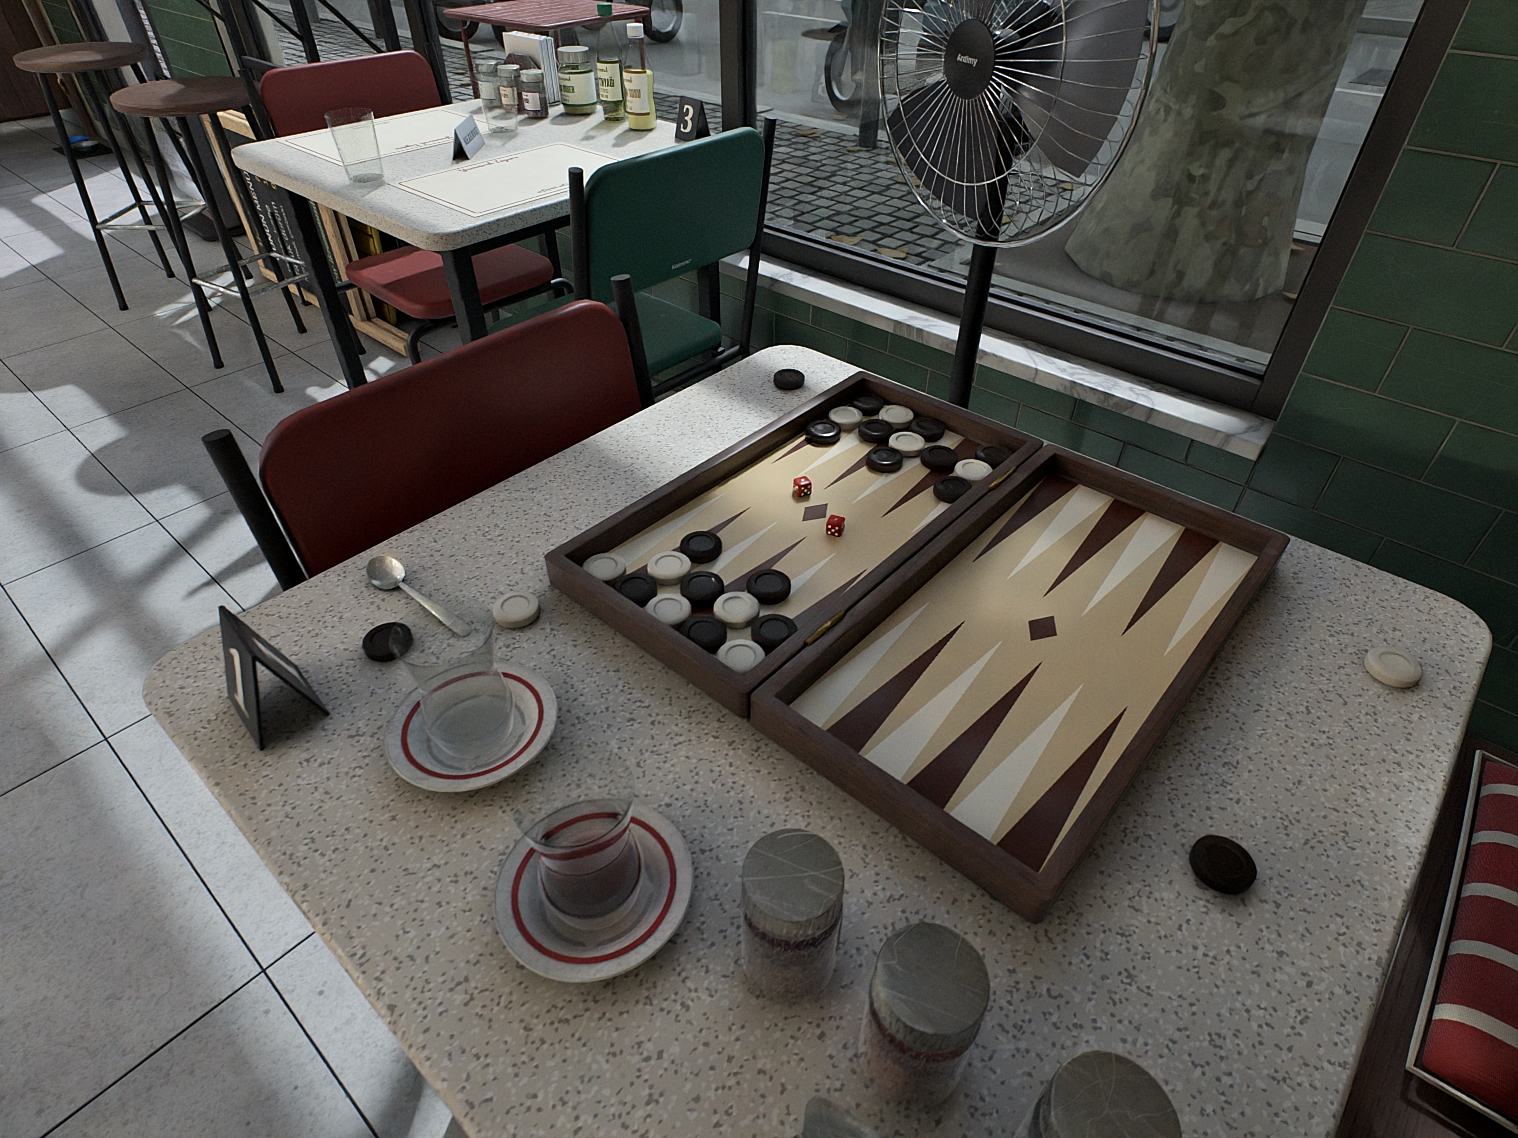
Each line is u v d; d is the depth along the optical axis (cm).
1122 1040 40.1
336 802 49.9
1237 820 49.2
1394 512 123.1
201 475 207.3
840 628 57.2
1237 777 51.5
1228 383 137.2
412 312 174.8
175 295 289.7
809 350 94.9
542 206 133.2
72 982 115.0
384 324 262.6
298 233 165.6
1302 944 43.7
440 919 44.5
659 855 46.0
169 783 139.4
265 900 124.0
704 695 56.3
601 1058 39.4
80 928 120.7
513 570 65.9
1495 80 94.8
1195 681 53.7
